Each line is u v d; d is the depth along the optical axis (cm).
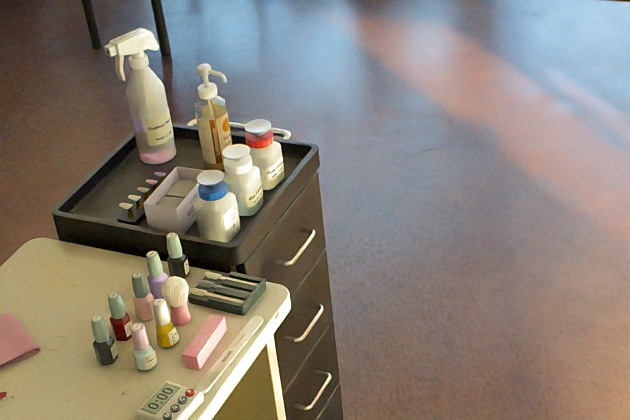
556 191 321.4
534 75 373.4
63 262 187.8
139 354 162.4
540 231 307.9
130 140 208.4
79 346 170.5
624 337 271.8
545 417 254.8
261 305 172.8
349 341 282.7
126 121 382.8
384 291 296.2
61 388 163.6
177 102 388.7
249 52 411.1
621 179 322.1
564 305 283.3
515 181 327.7
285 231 193.3
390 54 396.8
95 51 427.2
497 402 260.2
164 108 199.8
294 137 361.5
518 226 310.9
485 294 290.3
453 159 340.5
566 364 267.1
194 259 184.1
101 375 164.8
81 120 387.1
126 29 438.8
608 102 354.8
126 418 157.2
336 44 407.7
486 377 266.9
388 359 275.9
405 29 410.2
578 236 304.2
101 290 180.6
